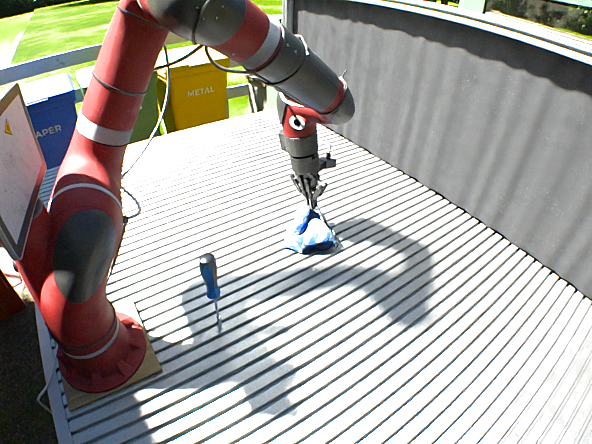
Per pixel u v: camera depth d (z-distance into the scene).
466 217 1.135
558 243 0.895
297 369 0.716
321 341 0.759
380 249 1.000
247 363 0.711
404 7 1.013
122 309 0.789
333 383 0.691
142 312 0.797
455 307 0.850
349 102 0.690
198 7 0.385
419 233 1.062
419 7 0.977
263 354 0.730
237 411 0.626
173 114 2.635
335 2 1.307
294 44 0.513
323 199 1.195
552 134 0.818
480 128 1.005
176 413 0.613
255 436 0.589
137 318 0.772
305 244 0.953
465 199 1.153
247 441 0.580
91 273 0.488
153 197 1.172
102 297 0.551
